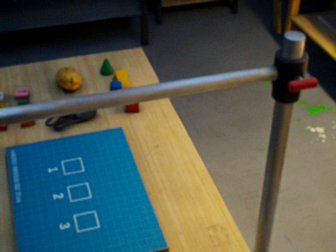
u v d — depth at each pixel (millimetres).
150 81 1779
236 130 2885
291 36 761
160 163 1463
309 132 2872
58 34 3717
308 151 2750
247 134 2858
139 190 1364
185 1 3799
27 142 1532
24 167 1432
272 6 4059
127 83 1757
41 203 1329
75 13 3427
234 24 3833
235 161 2690
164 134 1561
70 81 1698
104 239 1240
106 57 1899
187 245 1242
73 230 1261
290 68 769
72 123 1580
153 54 3506
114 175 1408
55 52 3526
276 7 3681
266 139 2826
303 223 2371
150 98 742
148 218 1291
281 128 843
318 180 2584
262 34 3718
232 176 2605
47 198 1342
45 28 3785
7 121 699
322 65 3401
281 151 871
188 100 3102
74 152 1479
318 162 2685
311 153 2738
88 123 1602
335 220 2385
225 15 3943
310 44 3609
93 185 1379
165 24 3832
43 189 1367
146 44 3597
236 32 3740
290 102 806
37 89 1742
